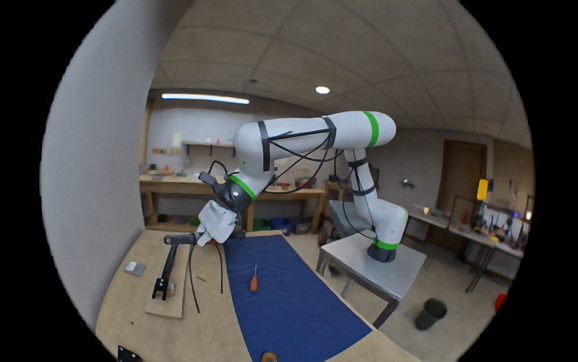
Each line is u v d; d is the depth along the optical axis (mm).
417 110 1622
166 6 192
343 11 515
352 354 173
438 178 1995
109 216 281
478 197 1065
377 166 3420
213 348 169
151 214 1859
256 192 441
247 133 329
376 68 1083
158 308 206
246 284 427
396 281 408
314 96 2185
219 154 2331
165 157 1951
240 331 244
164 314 199
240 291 390
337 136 391
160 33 315
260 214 2809
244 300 356
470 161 1455
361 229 1518
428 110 1458
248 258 573
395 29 500
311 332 262
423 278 1240
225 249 604
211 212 412
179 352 115
